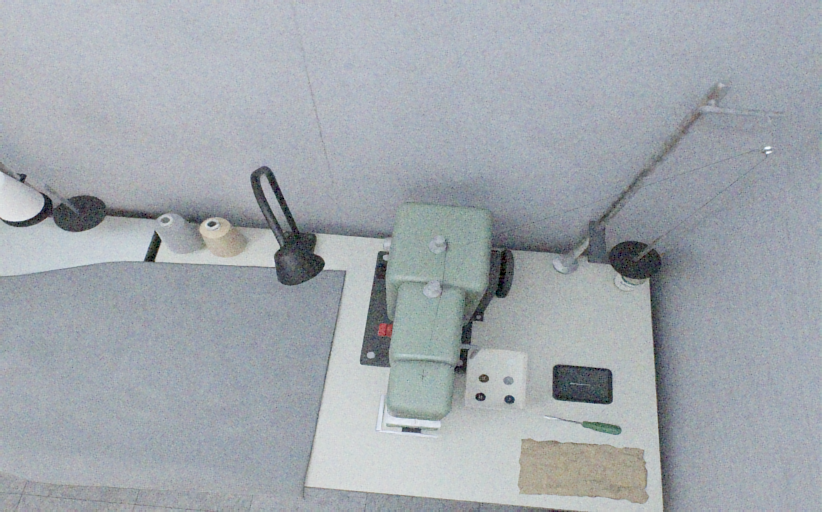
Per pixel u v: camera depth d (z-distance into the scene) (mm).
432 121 772
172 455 943
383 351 1007
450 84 694
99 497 1601
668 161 817
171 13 619
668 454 1010
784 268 757
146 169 986
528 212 1019
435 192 975
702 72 635
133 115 823
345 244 1130
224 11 609
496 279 937
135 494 1606
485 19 588
